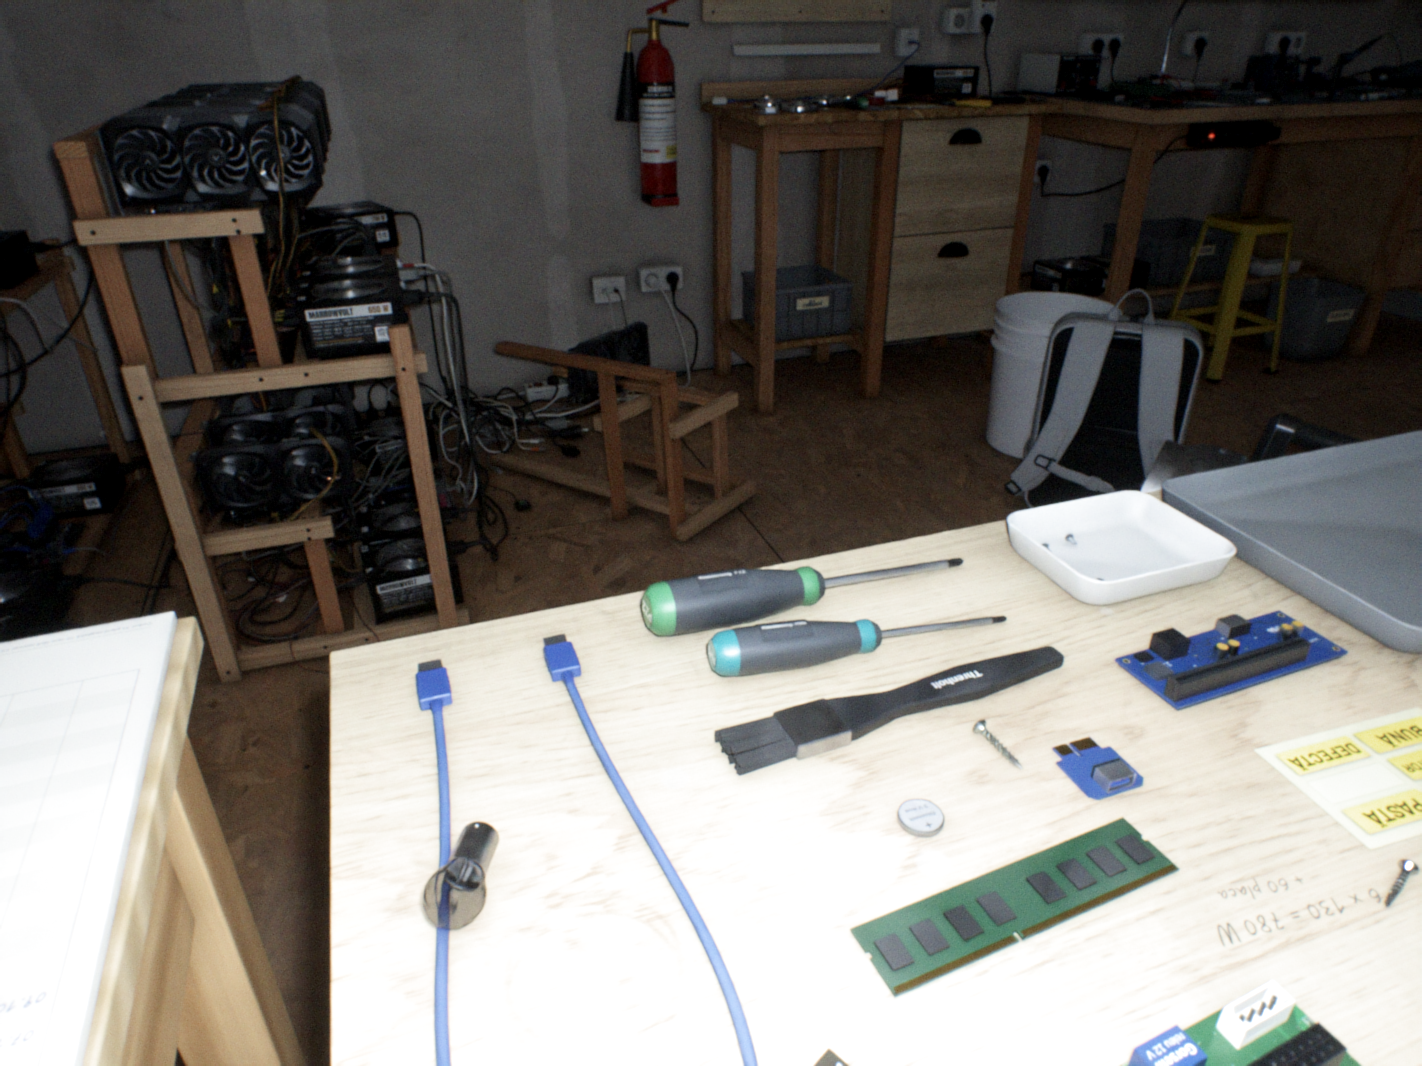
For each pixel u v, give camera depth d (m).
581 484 2.251
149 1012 0.385
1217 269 3.143
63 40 2.123
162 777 0.368
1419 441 0.708
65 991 0.278
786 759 0.426
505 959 0.339
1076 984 0.329
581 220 2.700
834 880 0.369
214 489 1.590
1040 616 0.530
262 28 2.240
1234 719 0.452
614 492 2.115
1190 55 3.141
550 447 2.515
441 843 0.381
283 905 1.223
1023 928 0.347
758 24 2.625
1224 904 0.358
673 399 1.923
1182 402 1.944
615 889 0.366
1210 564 0.544
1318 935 0.346
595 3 2.461
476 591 1.889
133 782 0.354
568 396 2.759
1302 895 0.361
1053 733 0.444
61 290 2.124
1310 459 0.673
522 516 2.170
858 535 2.084
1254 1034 0.305
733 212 2.844
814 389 2.892
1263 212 3.425
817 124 2.398
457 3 2.355
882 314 2.709
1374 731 0.442
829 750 0.433
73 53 2.139
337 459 1.646
